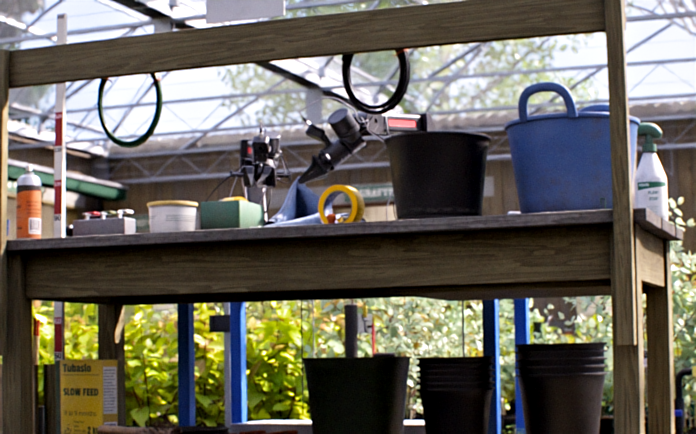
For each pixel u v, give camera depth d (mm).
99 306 4187
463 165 3405
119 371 4173
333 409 3548
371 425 3538
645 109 15542
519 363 3486
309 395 3624
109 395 3797
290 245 3477
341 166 16526
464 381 3442
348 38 3411
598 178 3314
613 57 3155
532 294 3555
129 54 3615
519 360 3466
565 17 3231
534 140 3349
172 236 3529
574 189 3311
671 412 3596
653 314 3630
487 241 3308
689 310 5938
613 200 3129
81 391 3803
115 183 17101
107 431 3670
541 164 3341
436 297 3623
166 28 10638
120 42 3627
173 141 17511
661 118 15293
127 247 3646
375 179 16504
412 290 3388
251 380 5829
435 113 13022
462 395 3438
